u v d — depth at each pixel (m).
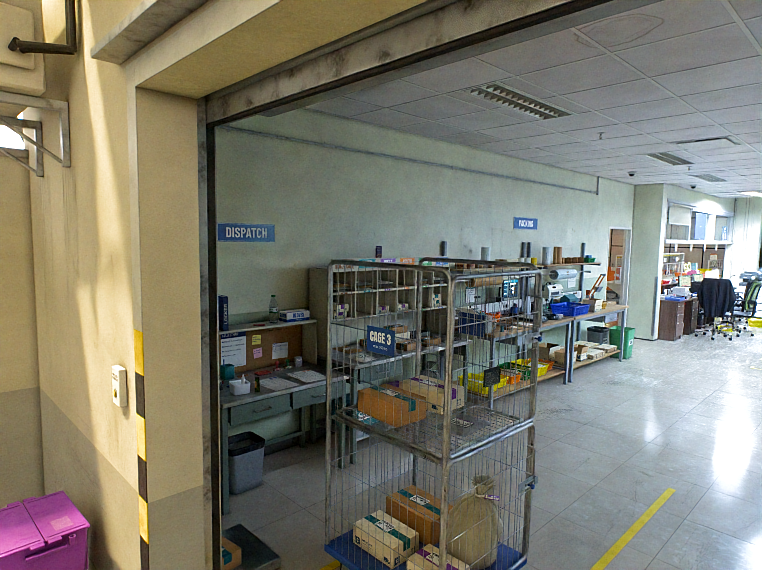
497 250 6.355
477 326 2.755
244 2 1.097
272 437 4.222
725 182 8.796
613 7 1.048
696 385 6.460
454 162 5.613
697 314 10.194
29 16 1.971
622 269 9.577
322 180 4.367
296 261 4.247
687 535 3.149
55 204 2.480
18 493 2.997
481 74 3.246
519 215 6.652
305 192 4.253
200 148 1.770
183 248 1.752
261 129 3.919
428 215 5.378
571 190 7.626
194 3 1.238
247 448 3.555
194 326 1.803
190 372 1.806
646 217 9.262
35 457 3.042
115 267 1.855
